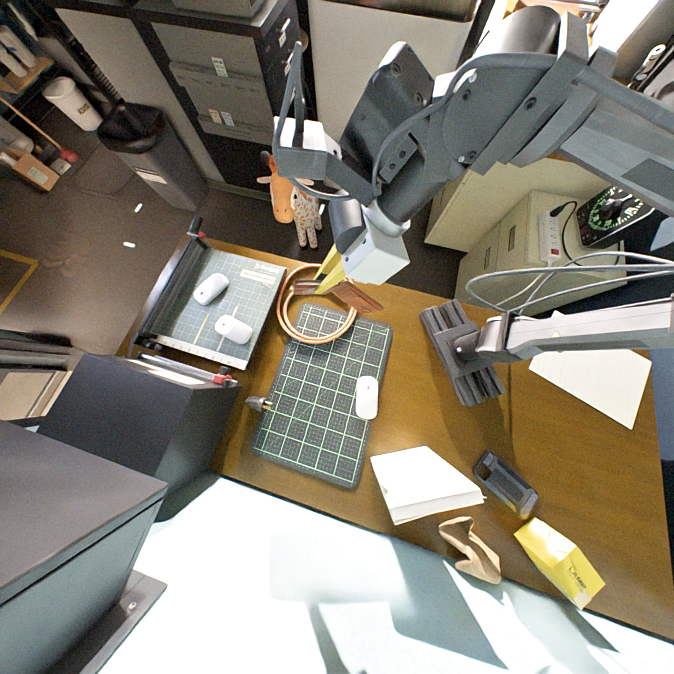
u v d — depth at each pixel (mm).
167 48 970
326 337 592
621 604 438
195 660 214
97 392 384
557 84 106
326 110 1185
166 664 206
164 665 205
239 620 256
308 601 300
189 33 900
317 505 494
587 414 537
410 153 183
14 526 168
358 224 222
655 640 421
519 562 460
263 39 885
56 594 167
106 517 198
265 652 235
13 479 207
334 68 1013
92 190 1725
